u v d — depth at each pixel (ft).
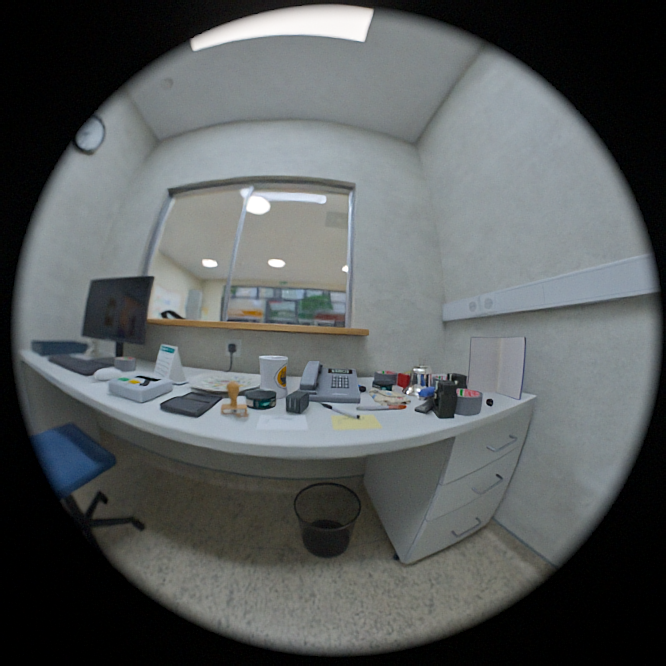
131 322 1.706
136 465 1.885
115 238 2.206
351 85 2.045
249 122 2.856
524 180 1.249
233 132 2.781
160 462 2.267
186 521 1.339
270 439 0.924
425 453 1.417
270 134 2.950
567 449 0.778
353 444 0.954
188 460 2.430
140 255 2.398
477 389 1.804
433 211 3.524
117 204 2.093
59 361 0.667
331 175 3.143
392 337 3.184
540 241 1.316
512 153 1.225
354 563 1.248
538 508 0.756
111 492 0.922
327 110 2.854
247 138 2.848
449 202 2.969
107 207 1.808
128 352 2.304
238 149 2.810
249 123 2.856
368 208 3.232
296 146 3.046
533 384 1.474
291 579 0.935
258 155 2.892
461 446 1.126
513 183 1.445
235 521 1.719
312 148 3.107
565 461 0.740
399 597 0.639
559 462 0.809
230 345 2.630
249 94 2.015
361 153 3.306
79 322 1.711
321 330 2.625
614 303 0.486
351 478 2.947
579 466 0.544
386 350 3.156
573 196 0.664
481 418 1.131
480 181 2.045
